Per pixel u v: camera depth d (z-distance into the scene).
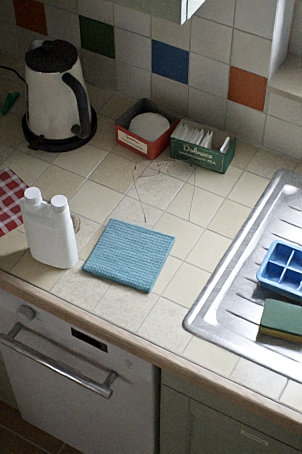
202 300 1.500
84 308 1.493
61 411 1.977
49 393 1.929
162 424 1.735
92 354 1.630
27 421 2.183
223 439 1.630
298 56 1.709
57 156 1.769
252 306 1.500
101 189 1.700
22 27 1.924
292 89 1.632
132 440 1.864
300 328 1.426
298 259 1.562
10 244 1.597
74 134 1.763
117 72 1.863
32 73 1.651
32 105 1.714
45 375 1.855
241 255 1.575
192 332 1.453
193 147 1.708
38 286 1.528
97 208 1.663
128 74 1.848
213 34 1.629
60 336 1.639
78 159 1.761
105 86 1.920
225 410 1.526
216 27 1.612
